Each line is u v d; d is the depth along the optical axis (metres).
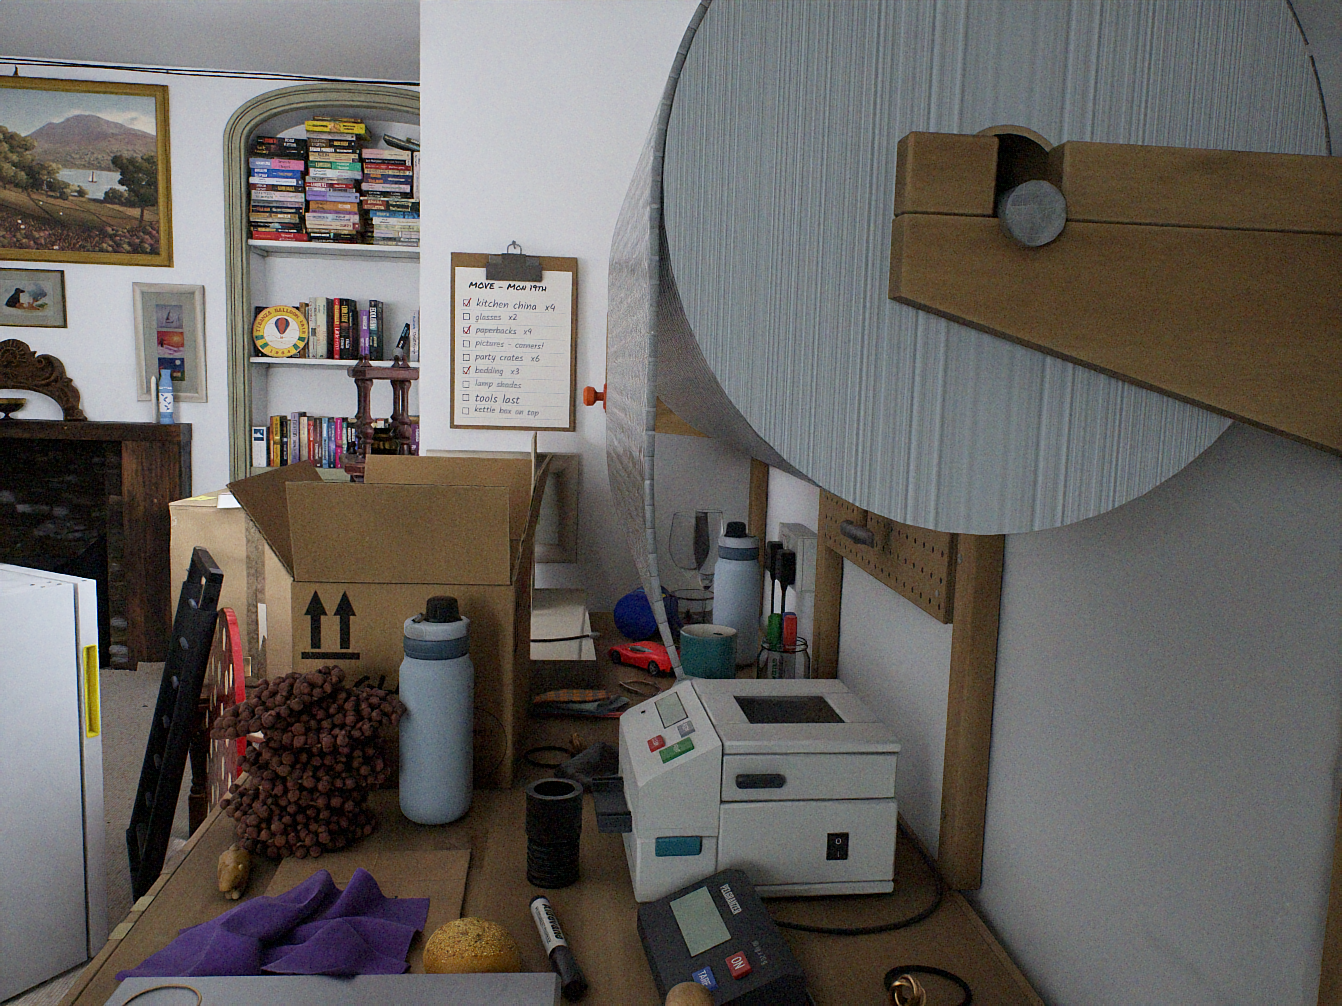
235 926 0.799
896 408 0.452
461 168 1.942
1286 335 0.442
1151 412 0.465
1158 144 0.450
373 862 0.981
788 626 1.422
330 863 0.976
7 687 2.150
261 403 4.748
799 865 0.936
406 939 0.825
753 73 0.428
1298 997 0.560
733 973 0.753
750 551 1.666
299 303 4.614
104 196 4.363
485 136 1.940
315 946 0.795
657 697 1.088
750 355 0.442
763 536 2.028
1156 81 0.447
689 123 0.428
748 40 0.427
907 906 0.941
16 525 5.022
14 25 3.869
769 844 0.929
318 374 4.847
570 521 2.020
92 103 4.310
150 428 4.380
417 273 4.840
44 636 2.209
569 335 1.986
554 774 1.193
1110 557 0.759
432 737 1.051
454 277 1.952
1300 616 0.563
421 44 1.908
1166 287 0.434
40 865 2.243
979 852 0.968
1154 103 0.448
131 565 4.451
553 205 1.968
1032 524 0.465
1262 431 0.597
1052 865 0.839
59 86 4.281
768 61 0.428
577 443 2.027
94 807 2.342
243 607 2.993
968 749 0.955
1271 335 0.442
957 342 0.451
